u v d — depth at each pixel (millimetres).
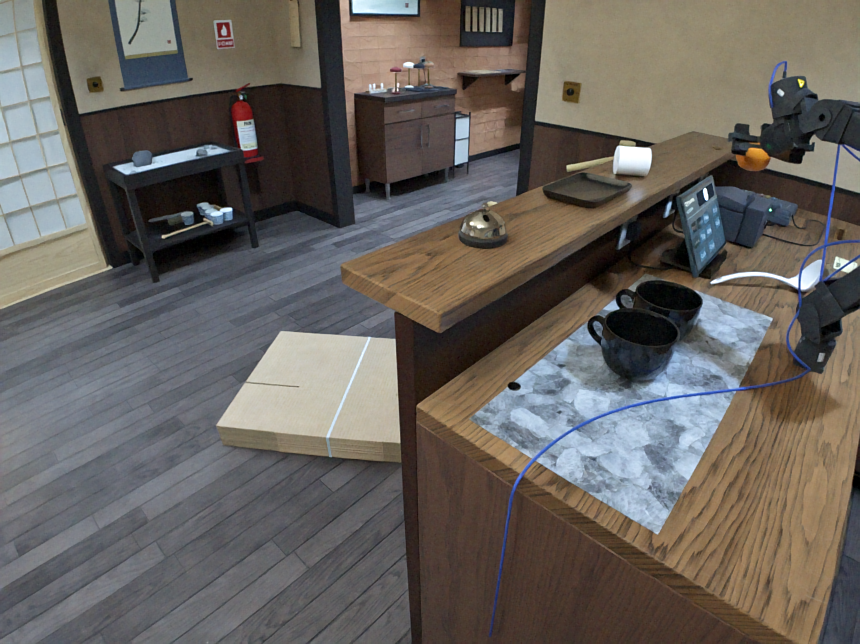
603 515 588
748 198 1300
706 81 1758
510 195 4565
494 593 823
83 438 1839
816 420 734
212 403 2054
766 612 478
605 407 753
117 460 1758
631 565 570
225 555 1467
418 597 1064
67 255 2899
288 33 3248
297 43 3165
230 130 3390
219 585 1382
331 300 2820
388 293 678
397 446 1767
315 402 1926
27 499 1568
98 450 1793
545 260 794
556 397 770
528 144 2388
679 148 1521
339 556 1488
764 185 1771
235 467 1768
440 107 4380
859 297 734
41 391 2060
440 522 847
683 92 1830
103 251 3098
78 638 1195
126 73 2721
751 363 861
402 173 4333
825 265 1219
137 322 2570
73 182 2780
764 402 770
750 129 1725
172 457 1790
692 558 537
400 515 1623
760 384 810
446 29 4553
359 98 4039
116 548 1451
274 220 3876
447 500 799
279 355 2181
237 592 1368
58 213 2776
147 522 1545
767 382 815
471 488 736
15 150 2459
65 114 2592
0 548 1387
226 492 1671
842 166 1566
